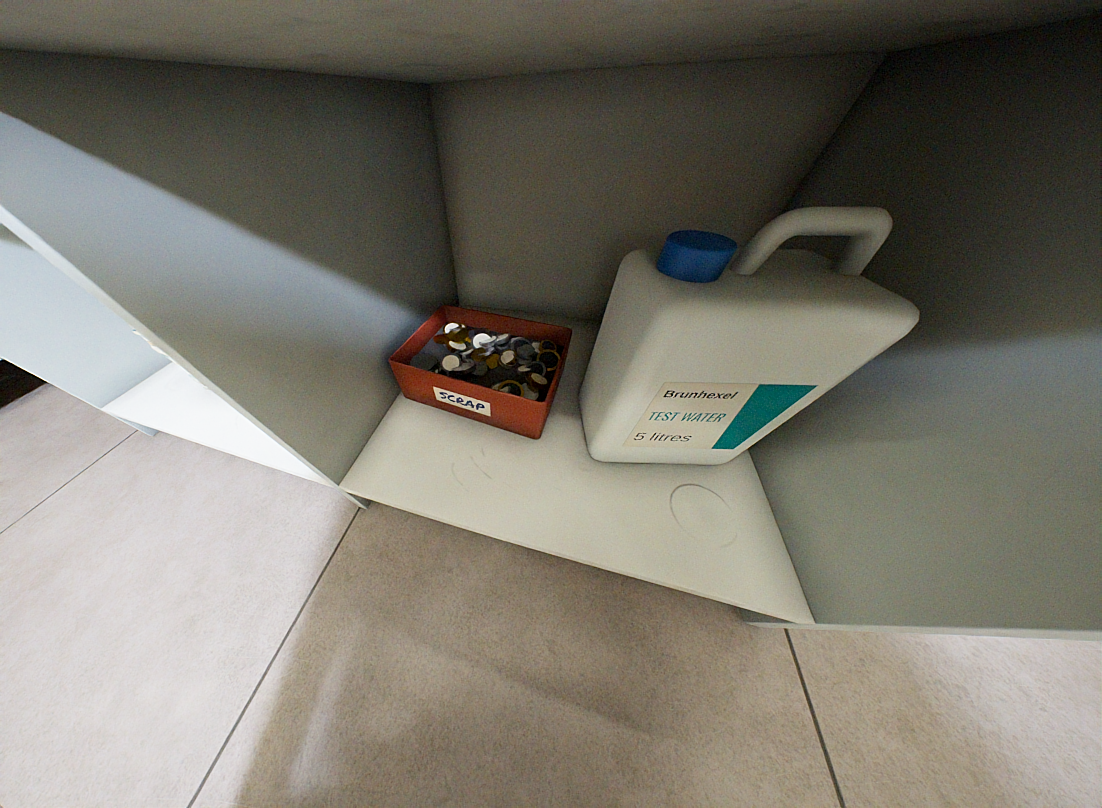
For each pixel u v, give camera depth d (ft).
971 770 0.746
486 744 0.839
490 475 1.138
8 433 1.840
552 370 1.282
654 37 0.560
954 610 0.520
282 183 0.695
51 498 1.482
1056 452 0.443
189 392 1.574
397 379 1.334
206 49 0.422
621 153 1.205
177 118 0.489
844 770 0.762
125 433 1.789
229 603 1.121
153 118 0.461
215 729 0.878
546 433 1.266
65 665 0.997
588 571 1.152
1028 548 0.453
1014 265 0.522
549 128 1.209
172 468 1.586
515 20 0.410
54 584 1.187
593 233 1.484
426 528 1.304
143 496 1.469
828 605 0.742
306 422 0.920
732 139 1.075
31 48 0.338
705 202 1.248
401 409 1.406
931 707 0.831
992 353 0.533
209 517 1.376
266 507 1.402
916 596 0.577
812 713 0.844
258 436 1.328
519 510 1.035
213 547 1.276
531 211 1.488
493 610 1.077
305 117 0.716
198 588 1.161
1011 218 0.535
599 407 1.009
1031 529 0.454
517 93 1.151
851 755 0.780
